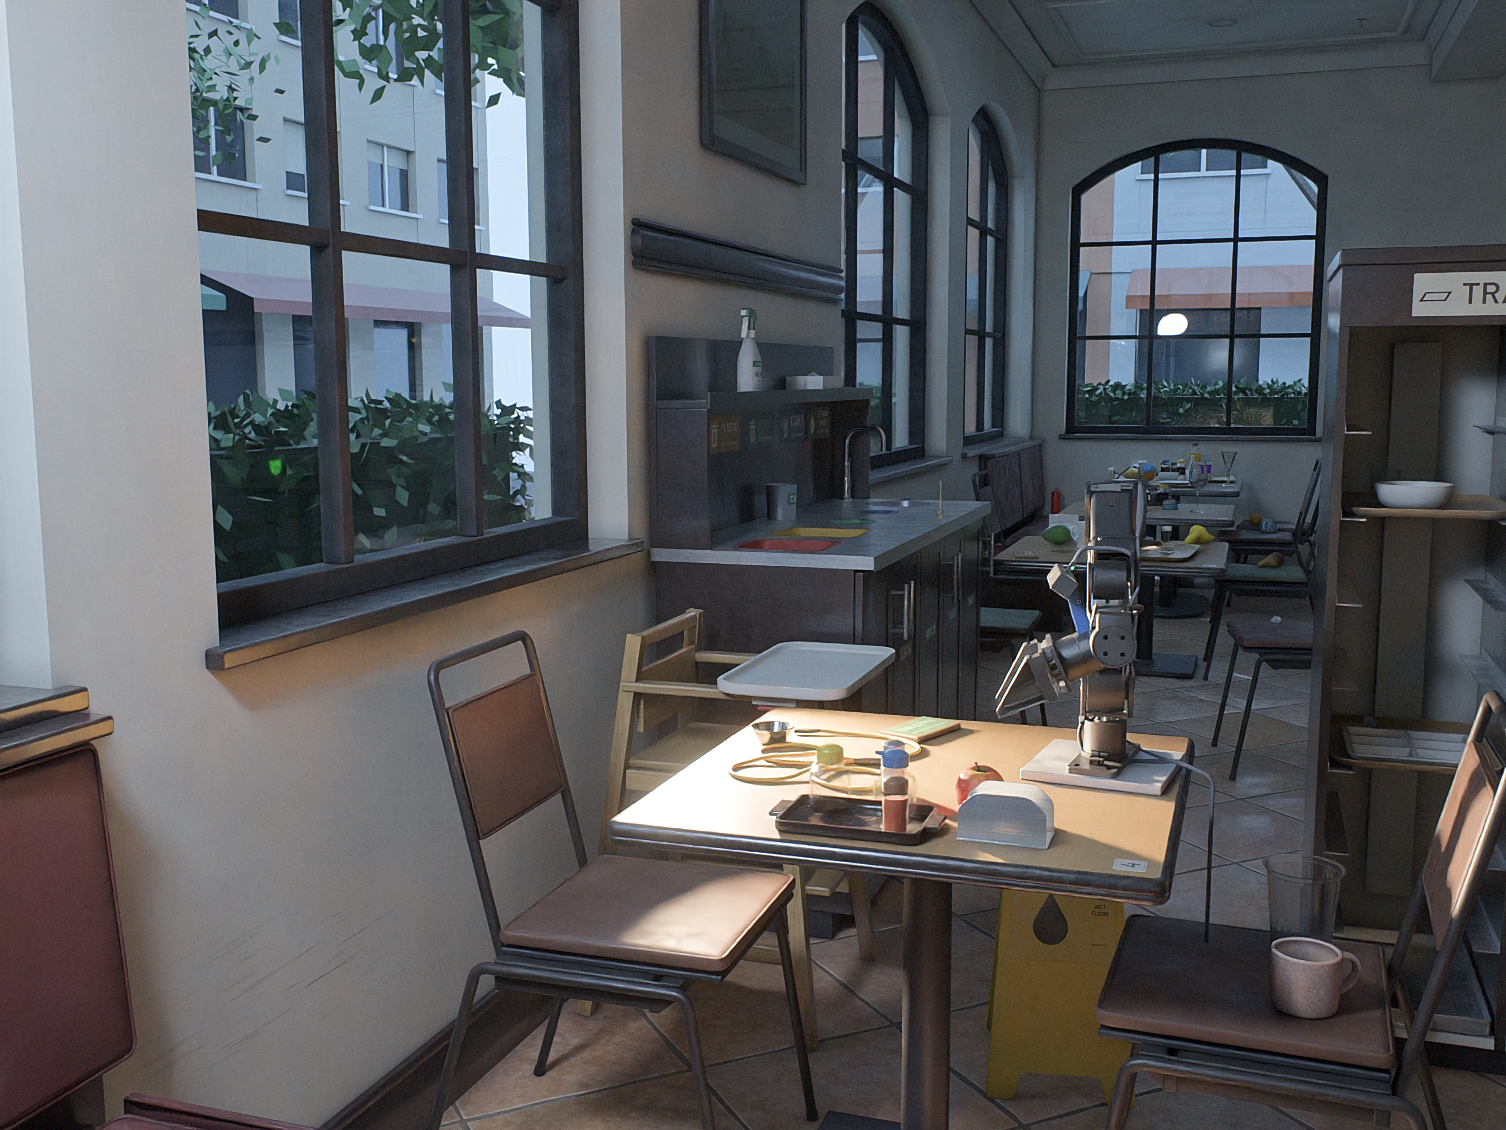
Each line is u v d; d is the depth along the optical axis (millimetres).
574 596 3086
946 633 4215
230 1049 2086
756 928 2293
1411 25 7822
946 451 6716
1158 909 3602
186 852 1982
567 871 3108
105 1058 1723
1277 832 4204
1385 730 2943
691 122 3602
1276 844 4096
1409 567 3043
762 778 2164
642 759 2980
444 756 2611
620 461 3321
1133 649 1932
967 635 4530
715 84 3714
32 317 1698
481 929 2764
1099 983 2651
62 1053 1657
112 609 1835
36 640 1747
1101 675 2172
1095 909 2664
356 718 2348
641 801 2070
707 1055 2836
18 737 1622
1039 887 1784
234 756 2068
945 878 1822
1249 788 4651
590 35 3215
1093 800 2067
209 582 2004
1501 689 2692
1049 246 9053
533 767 2490
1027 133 8578
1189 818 4339
